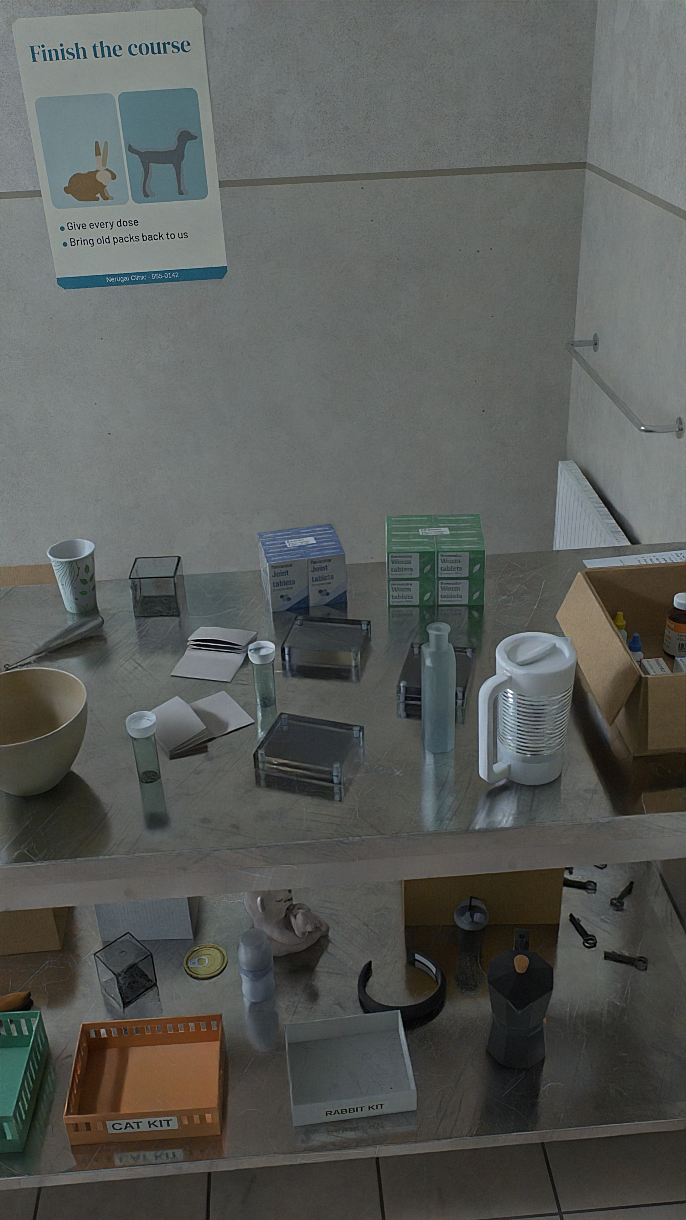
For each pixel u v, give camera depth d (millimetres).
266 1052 1865
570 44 2498
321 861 1367
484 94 2538
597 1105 1752
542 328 2820
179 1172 1704
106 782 1469
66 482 2939
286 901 2013
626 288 2392
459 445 2964
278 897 2000
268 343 2790
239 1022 1922
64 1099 1801
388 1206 1867
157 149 2547
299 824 1380
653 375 2258
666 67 2073
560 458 3004
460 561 1809
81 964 2052
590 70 2528
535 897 2059
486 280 2749
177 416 2869
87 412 2847
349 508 3034
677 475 2159
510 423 2943
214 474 2957
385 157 2591
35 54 2433
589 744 1500
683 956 2012
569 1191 1878
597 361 2646
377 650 1736
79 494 2958
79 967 2046
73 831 1385
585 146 2609
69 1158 1708
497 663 1376
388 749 1508
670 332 2144
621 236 2402
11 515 2975
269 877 1408
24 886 1387
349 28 2452
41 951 2084
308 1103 1720
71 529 3008
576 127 2587
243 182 2596
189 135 2537
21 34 2412
